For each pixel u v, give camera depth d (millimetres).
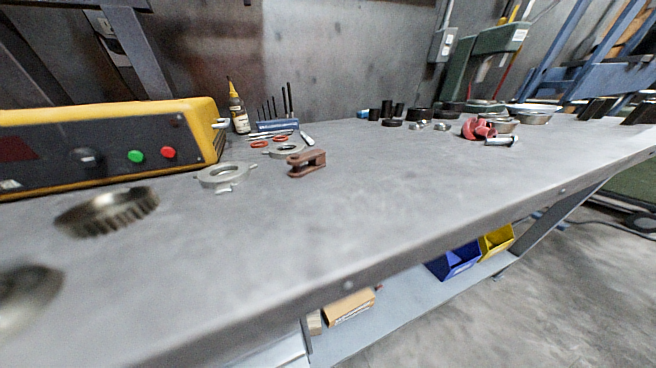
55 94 353
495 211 206
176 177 328
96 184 301
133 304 132
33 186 269
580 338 738
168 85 392
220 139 445
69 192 296
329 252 164
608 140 388
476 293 911
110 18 314
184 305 129
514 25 604
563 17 959
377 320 651
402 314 664
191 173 341
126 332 116
